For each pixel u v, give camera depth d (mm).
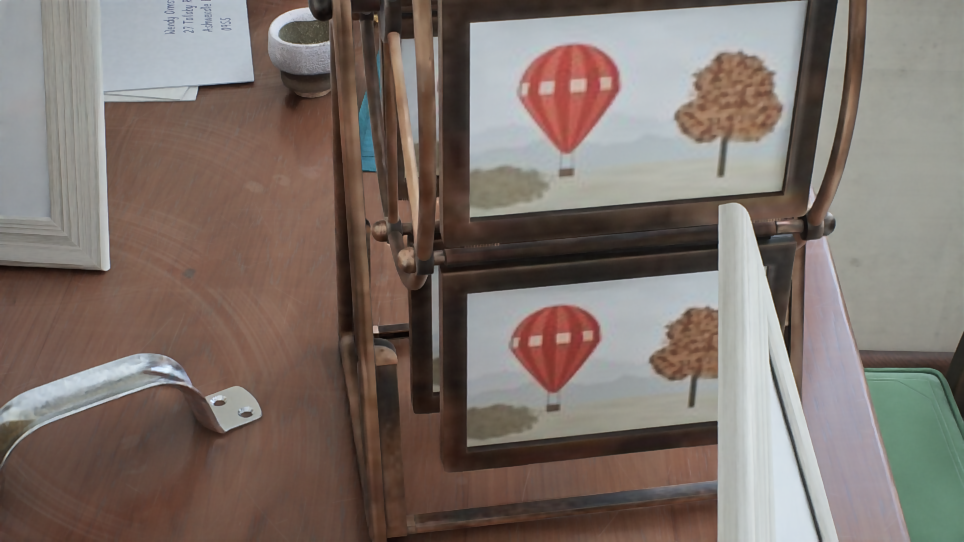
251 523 732
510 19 545
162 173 986
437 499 746
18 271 897
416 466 765
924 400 1270
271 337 849
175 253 913
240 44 1124
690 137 589
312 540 723
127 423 790
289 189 971
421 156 558
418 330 752
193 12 1166
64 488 751
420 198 571
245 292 882
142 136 1023
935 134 1781
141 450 773
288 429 787
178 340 846
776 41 572
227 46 1121
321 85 1054
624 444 674
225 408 796
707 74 575
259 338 848
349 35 641
